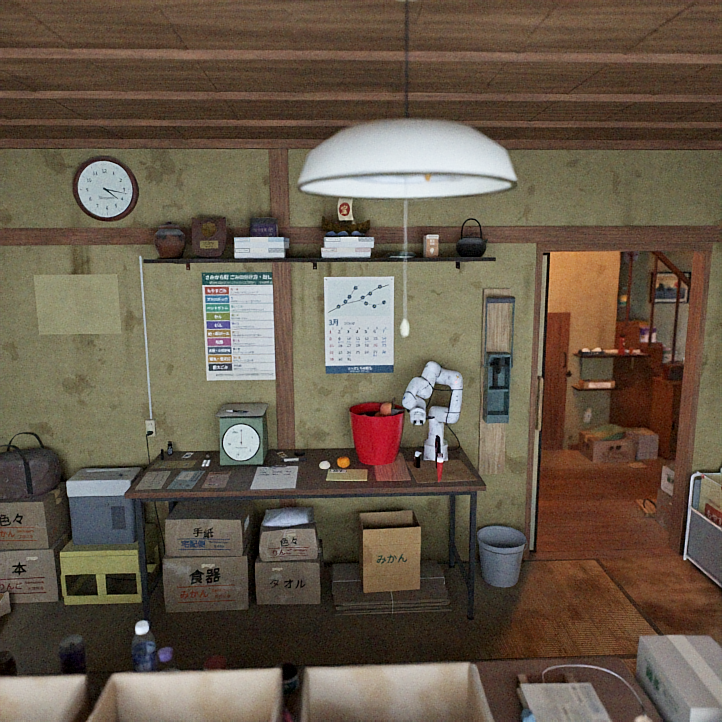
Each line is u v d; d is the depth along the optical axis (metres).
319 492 2.763
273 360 3.268
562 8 1.459
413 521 3.210
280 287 3.193
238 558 2.990
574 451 5.479
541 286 3.332
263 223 2.943
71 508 3.069
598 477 4.832
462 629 2.869
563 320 5.315
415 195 1.641
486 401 3.255
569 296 5.284
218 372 3.266
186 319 3.213
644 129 2.860
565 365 5.343
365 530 3.006
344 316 3.243
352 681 1.415
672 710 1.589
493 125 2.666
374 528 3.225
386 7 1.448
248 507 3.138
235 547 2.973
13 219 3.089
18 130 2.808
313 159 1.276
